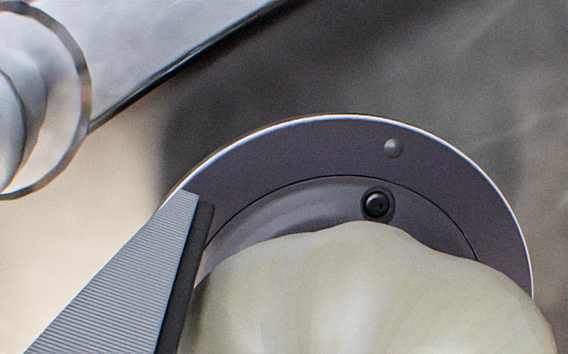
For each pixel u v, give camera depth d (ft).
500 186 0.598
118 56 0.424
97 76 0.425
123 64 0.426
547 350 0.231
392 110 0.552
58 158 0.432
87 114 0.430
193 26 0.429
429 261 0.236
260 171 0.418
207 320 0.246
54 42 0.403
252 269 0.248
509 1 0.539
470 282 0.228
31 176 0.431
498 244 0.474
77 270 0.537
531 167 0.598
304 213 0.430
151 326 0.205
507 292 0.231
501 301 0.226
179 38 0.429
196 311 0.251
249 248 0.263
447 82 0.553
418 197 0.448
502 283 0.234
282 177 0.423
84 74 0.419
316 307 0.229
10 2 0.390
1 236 0.511
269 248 0.255
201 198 0.415
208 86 0.511
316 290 0.231
